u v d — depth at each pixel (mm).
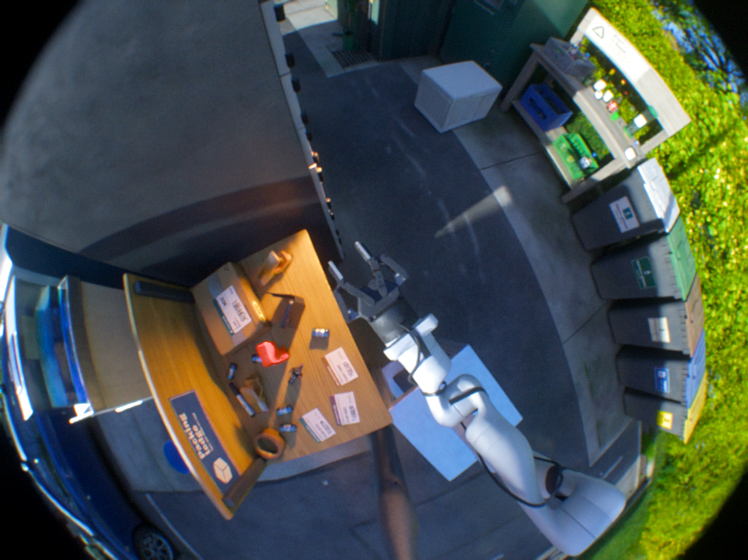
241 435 650
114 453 1150
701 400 764
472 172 1930
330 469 1461
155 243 475
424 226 1812
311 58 2077
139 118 201
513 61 1585
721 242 755
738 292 629
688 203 1139
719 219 779
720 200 667
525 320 1753
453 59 1970
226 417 631
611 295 1680
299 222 824
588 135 1991
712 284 984
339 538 1324
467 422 707
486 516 1435
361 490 1444
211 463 443
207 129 312
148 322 477
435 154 1931
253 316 675
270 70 277
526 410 1633
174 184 369
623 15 692
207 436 496
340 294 428
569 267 1866
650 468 1456
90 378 346
